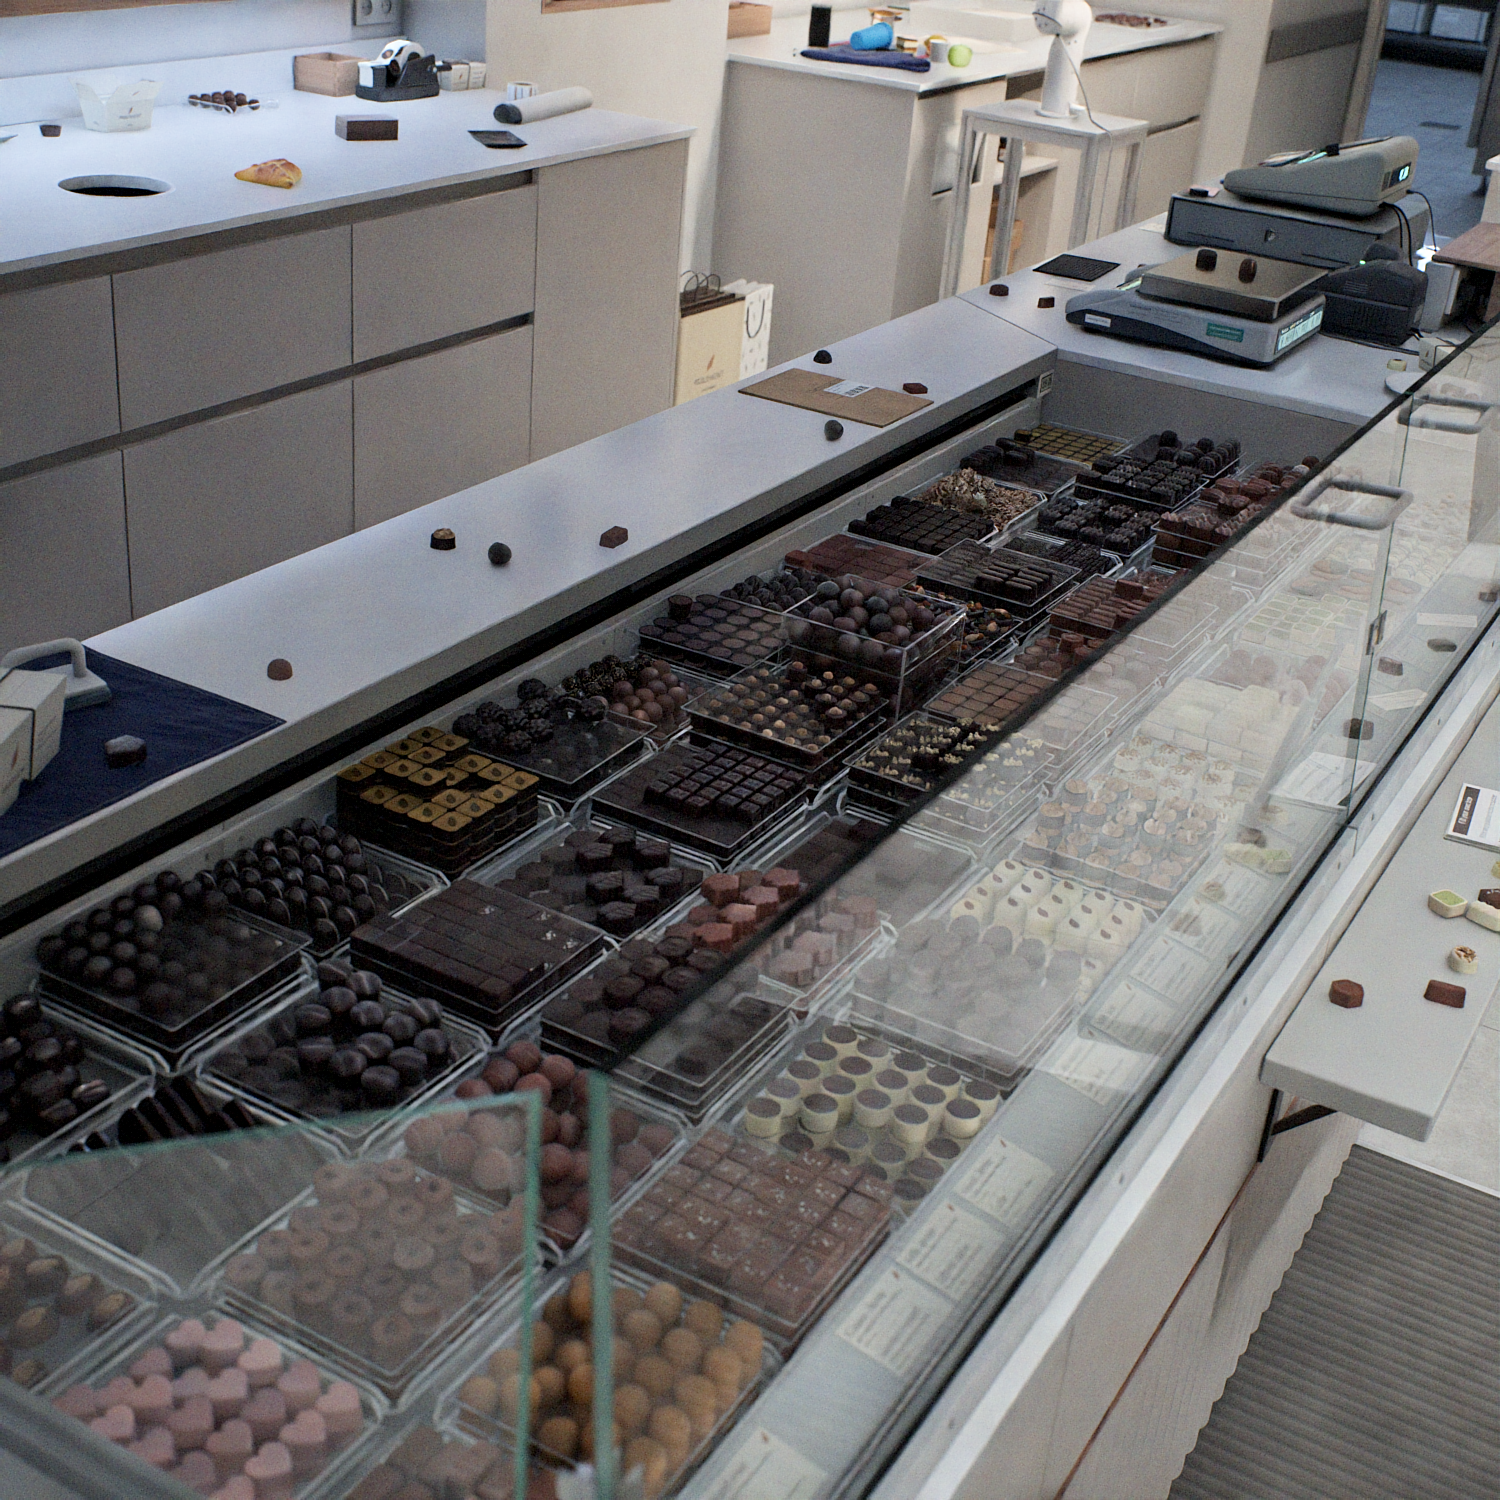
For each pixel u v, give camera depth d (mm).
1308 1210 2481
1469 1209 2777
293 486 3870
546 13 5126
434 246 4031
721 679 2336
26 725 1671
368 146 4183
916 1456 1199
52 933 1686
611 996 1645
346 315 3860
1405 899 2105
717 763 2059
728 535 2518
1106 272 3851
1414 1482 2315
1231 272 3387
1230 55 7848
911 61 5906
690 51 5747
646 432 2732
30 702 1692
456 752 1995
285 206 3614
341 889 1792
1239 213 4062
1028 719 1117
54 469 3344
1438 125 12443
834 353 3174
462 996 1670
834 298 6055
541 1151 1479
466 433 4307
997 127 5688
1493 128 10094
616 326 4697
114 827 1692
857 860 958
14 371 3206
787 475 2617
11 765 1657
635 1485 883
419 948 1702
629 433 2722
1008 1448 1373
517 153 4248
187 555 3671
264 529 3833
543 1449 1250
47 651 1832
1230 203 4081
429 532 2328
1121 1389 1689
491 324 4351
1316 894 1875
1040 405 3373
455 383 4222
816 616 2258
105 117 4066
